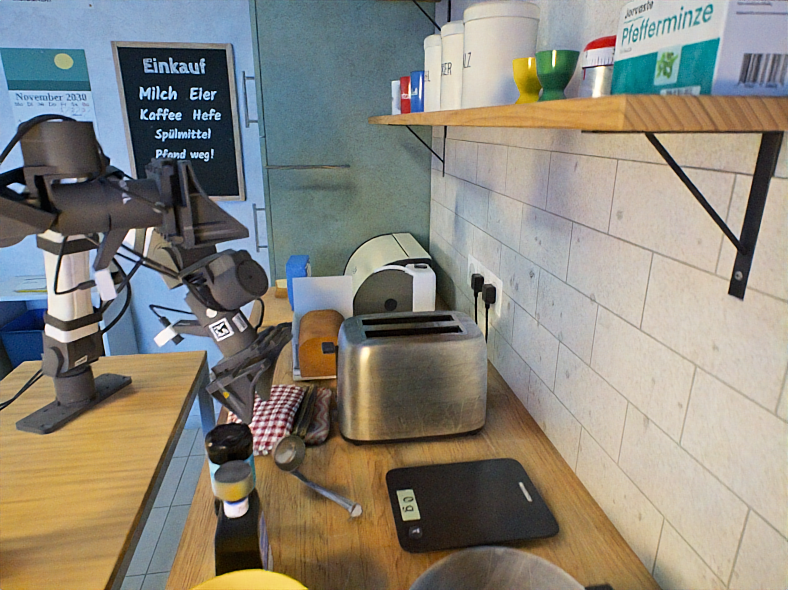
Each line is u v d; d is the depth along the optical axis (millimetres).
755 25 317
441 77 904
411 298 1231
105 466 785
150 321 2382
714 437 531
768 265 458
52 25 1965
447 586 511
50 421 884
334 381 1128
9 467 782
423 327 916
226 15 2041
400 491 765
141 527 710
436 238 1710
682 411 576
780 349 450
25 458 803
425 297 1233
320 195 1725
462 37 847
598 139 729
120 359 1138
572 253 807
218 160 2190
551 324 892
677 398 583
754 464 483
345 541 697
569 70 571
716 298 519
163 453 821
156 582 1716
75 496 722
